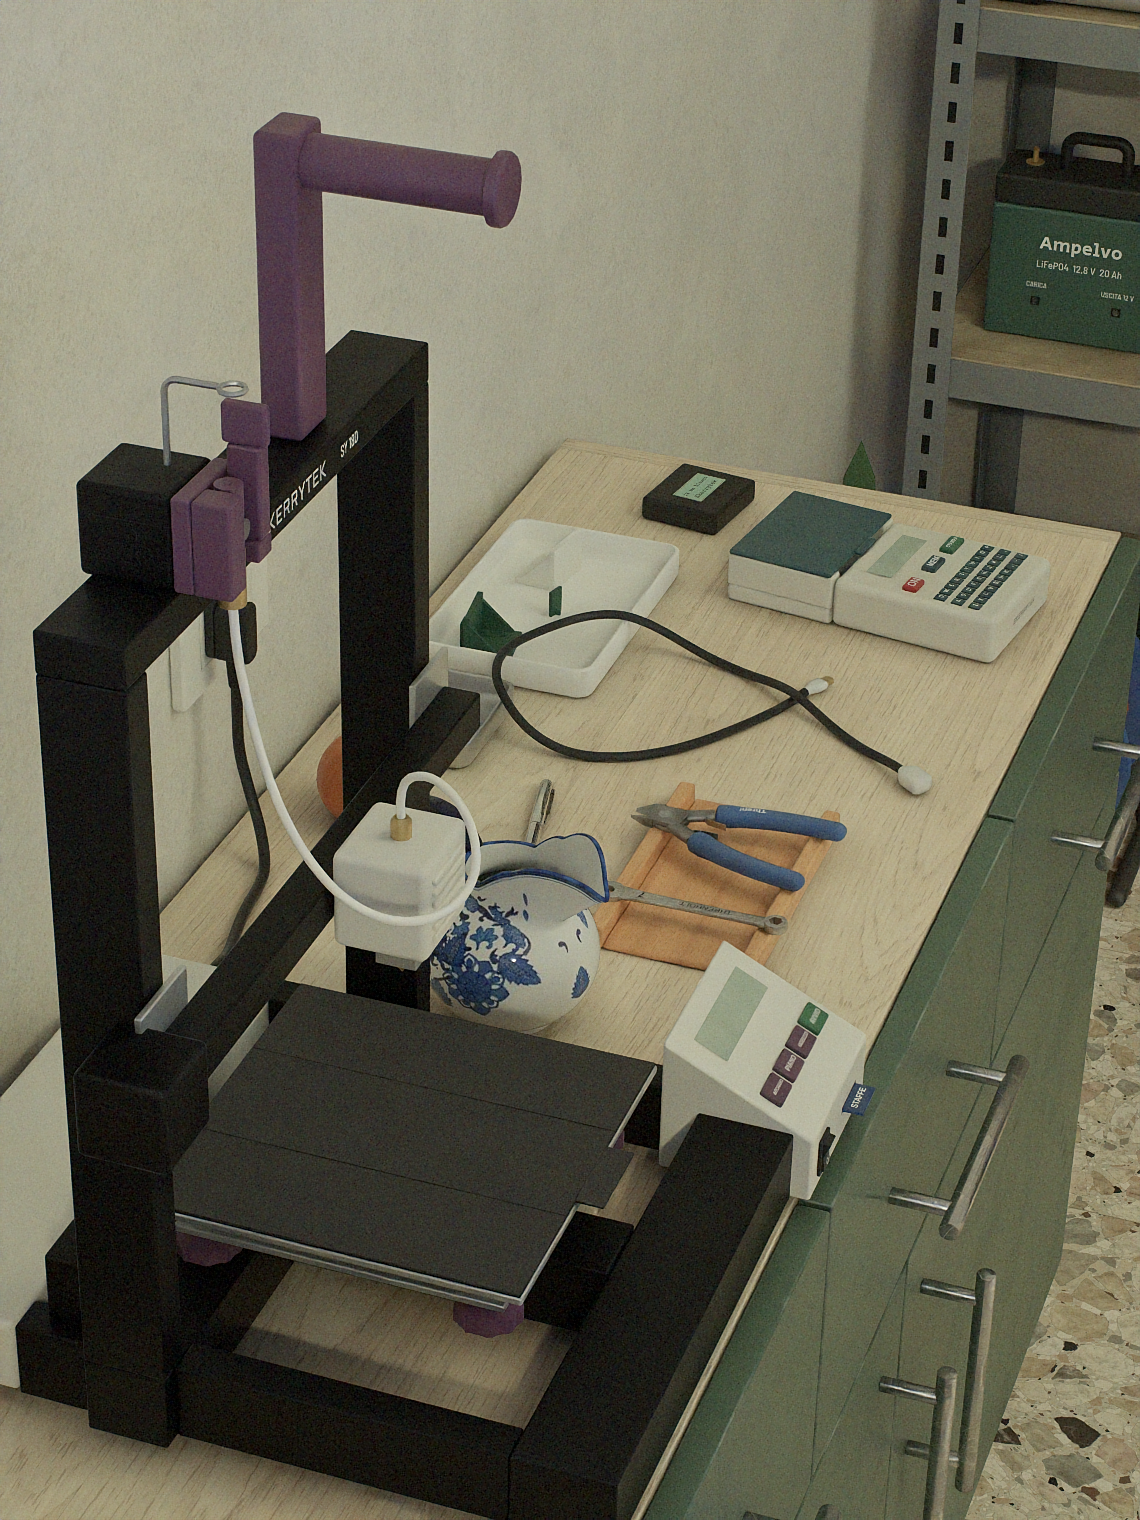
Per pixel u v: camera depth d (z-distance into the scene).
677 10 2.569
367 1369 1.578
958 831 2.001
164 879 1.942
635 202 2.560
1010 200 3.251
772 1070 1.686
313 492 1.464
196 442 1.868
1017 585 2.200
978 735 2.099
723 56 2.712
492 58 2.202
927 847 1.984
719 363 2.878
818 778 2.051
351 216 2.021
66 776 1.347
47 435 1.692
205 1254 1.555
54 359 1.683
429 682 1.643
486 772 2.050
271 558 2.004
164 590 1.349
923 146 3.472
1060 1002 2.367
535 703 2.124
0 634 1.684
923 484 3.342
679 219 2.681
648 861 1.945
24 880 1.765
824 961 1.879
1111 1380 2.664
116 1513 1.493
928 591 2.191
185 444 1.854
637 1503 1.489
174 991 1.409
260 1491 1.507
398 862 1.488
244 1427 1.507
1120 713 2.378
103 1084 1.357
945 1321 2.135
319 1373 1.575
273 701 2.051
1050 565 2.300
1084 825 2.311
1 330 1.624
